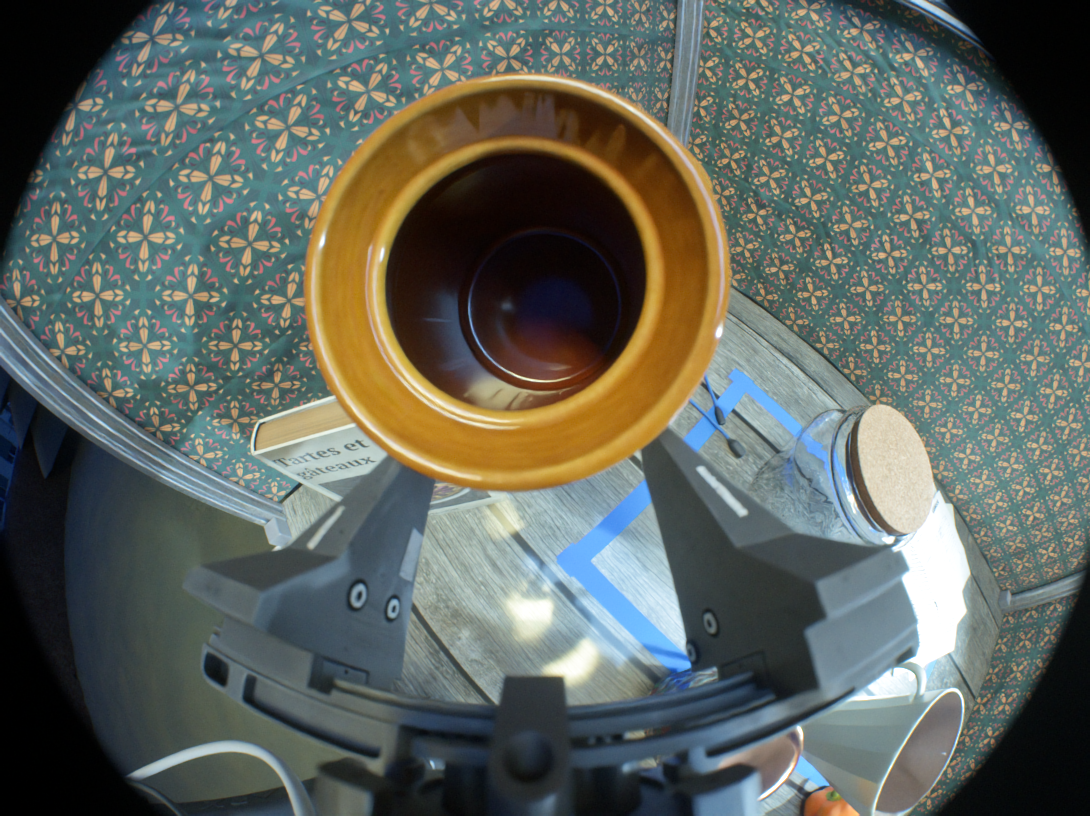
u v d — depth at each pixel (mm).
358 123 176
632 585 314
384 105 178
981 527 210
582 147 70
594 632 291
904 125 126
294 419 183
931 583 224
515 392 191
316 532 59
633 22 211
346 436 180
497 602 313
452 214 130
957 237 148
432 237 132
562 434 84
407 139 63
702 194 58
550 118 64
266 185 157
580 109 59
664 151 57
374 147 60
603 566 327
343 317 78
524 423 89
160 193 88
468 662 278
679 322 73
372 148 60
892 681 172
